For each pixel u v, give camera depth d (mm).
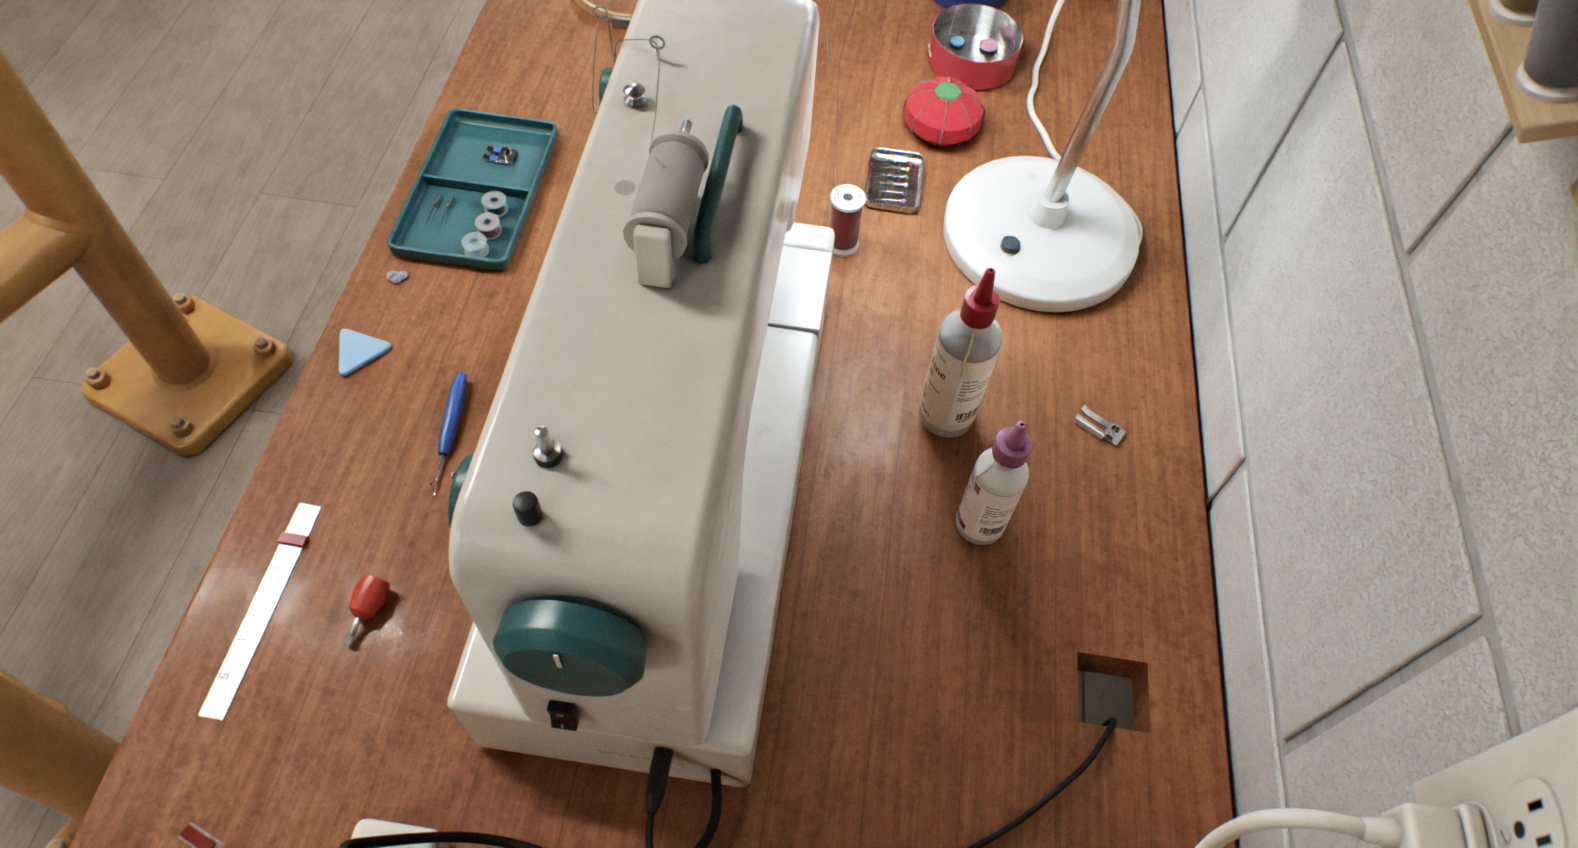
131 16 2127
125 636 1432
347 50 2108
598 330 466
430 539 723
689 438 438
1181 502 774
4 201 1841
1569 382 417
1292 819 423
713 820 597
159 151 1928
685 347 464
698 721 538
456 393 775
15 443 1583
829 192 927
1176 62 1040
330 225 1854
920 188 927
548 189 909
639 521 416
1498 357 465
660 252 459
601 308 473
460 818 625
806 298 750
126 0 2153
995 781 655
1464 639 466
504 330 824
